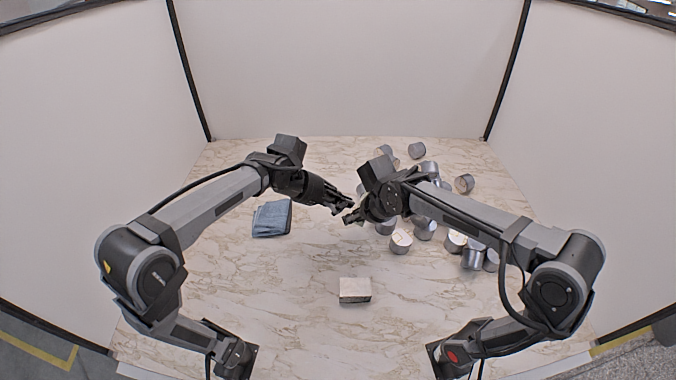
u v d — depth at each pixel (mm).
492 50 798
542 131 701
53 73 338
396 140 1082
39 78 308
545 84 656
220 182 345
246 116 1044
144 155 680
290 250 699
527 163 794
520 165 837
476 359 322
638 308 326
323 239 724
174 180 852
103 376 935
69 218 405
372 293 600
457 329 513
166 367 448
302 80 934
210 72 897
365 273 642
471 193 839
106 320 472
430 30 776
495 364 438
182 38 790
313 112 1033
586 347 411
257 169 389
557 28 549
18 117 277
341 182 896
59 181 380
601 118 455
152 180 723
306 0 723
